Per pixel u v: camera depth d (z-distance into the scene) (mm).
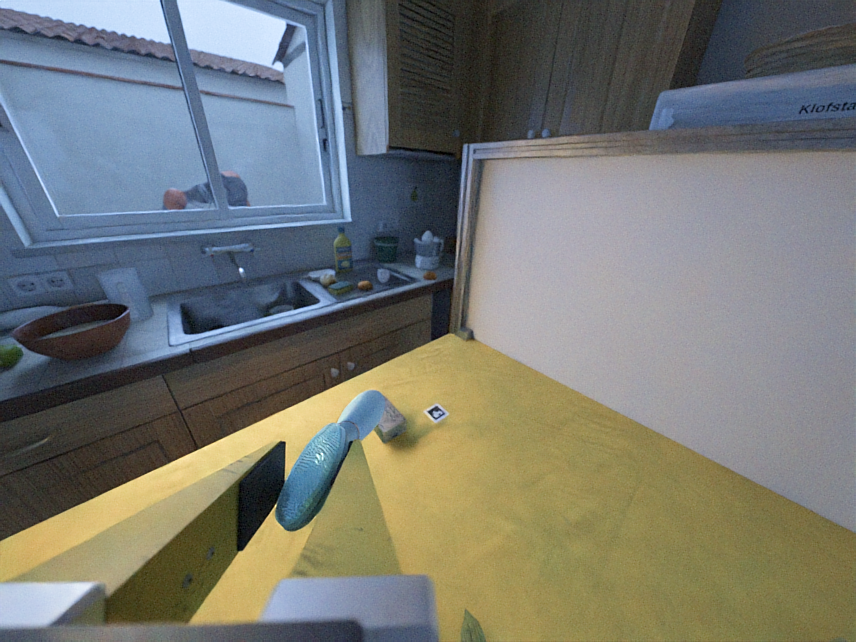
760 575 430
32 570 55
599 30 997
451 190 2051
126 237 1075
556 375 851
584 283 719
